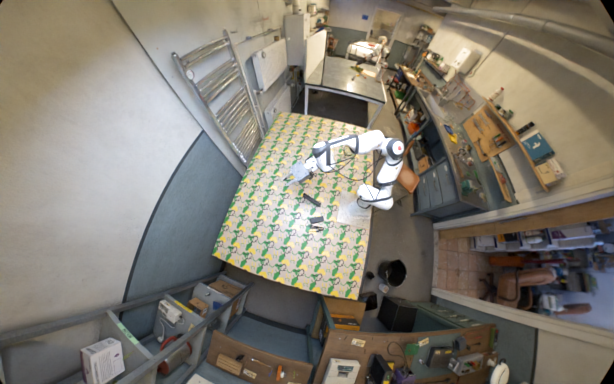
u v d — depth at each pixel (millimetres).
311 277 888
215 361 507
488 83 797
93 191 262
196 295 912
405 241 1618
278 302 1359
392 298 1280
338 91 1643
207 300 904
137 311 420
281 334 1057
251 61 968
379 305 1306
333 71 1872
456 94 1345
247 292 1274
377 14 3411
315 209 1091
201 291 932
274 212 1081
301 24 1104
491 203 851
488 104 858
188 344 475
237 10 547
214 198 1135
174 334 496
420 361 438
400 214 1776
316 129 1449
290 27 1156
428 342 497
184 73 440
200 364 462
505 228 697
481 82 889
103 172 292
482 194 915
